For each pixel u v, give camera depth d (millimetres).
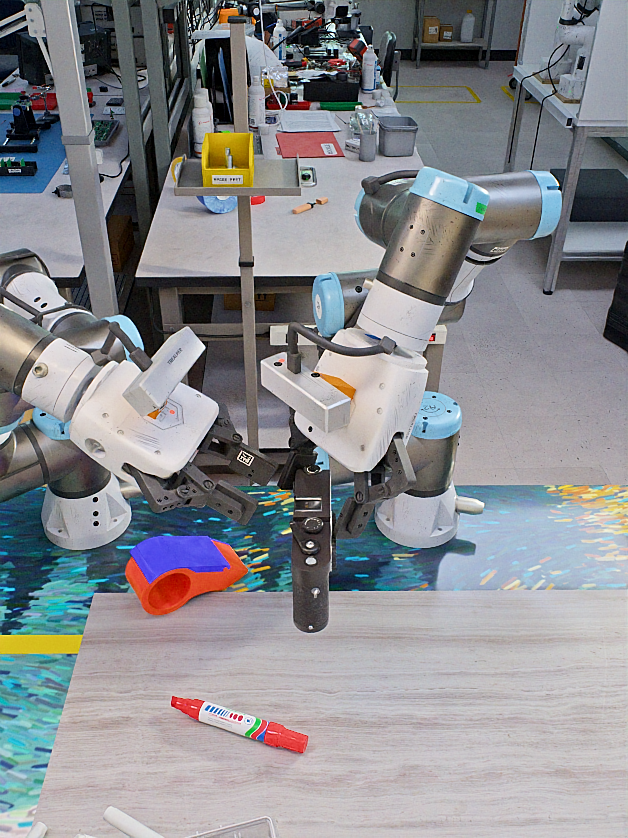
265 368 657
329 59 4136
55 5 1605
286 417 2611
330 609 1062
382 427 650
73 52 1657
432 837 819
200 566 1036
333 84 3440
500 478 2685
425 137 5836
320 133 3097
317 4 4093
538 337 3465
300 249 2215
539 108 6538
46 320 846
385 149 2872
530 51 4130
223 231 2310
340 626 1039
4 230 2292
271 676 975
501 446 2829
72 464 1074
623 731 921
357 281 901
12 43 5162
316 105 3447
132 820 760
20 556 1133
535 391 3119
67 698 945
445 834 822
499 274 3973
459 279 852
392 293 641
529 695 958
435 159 5427
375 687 964
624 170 5298
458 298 895
